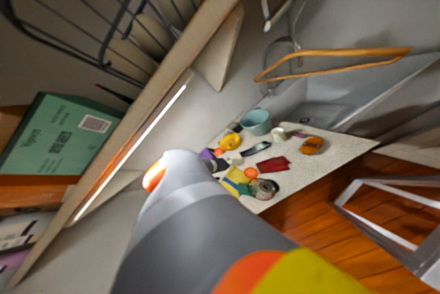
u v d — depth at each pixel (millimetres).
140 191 844
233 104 642
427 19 280
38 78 280
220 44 222
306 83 631
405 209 564
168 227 66
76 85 317
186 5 120
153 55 160
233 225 60
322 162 312
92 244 484
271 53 514
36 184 162
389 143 640
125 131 135
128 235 579
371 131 715
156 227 70
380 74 408
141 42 144
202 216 70
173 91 145
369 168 712
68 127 124
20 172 125
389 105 513
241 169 490
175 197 96
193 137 695
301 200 852
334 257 627
